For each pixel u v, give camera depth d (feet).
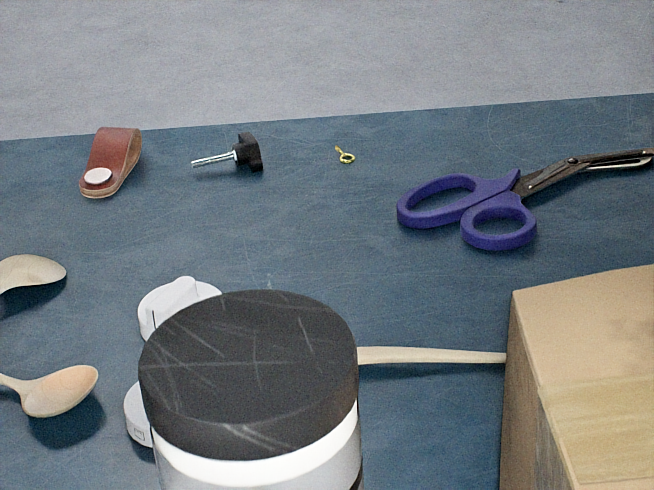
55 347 2.339
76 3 6.010
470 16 5.579
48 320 2.411
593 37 5.316
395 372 2.213
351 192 2.726
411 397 2.155
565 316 1.513
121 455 2.083
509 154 2.816
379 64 5.237
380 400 2.154
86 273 2.535
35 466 2.074
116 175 2.806
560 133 2.880
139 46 5.549
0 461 2.090
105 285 2.495
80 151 2.962
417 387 2.175
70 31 5.738
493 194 2.624
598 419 1.351
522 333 1.509
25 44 5.651
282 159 2.866
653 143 2.814
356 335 2.308
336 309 2.378
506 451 1.693
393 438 2.073
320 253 2.538
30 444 2.120
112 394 2.215
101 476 2.044
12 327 2.400
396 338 2.293
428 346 2.267
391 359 2.205
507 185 2.649
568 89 4.939
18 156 2.962
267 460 0.993
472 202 2.603
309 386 0.997
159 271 2.524
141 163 2.894
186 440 0.992
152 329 2.296
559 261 2.459
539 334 1.489
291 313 1.079
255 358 1.031
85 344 2.340
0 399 2.224
